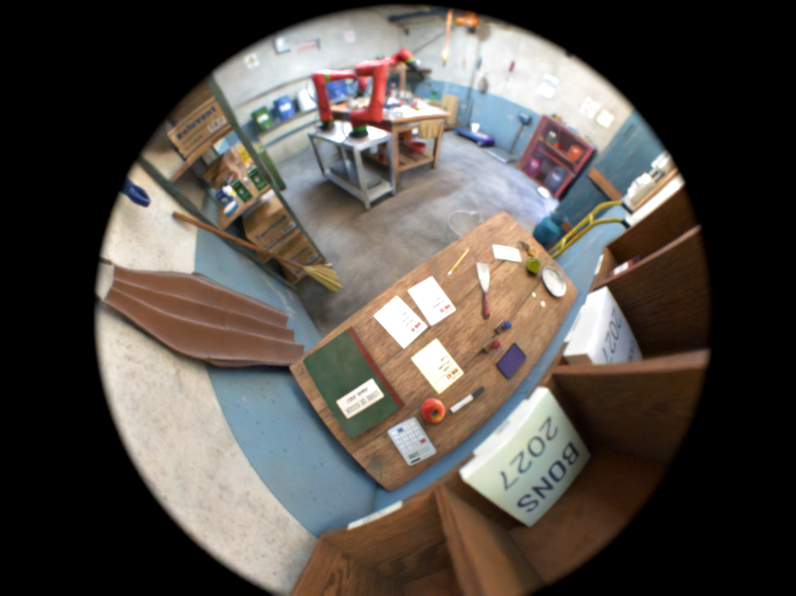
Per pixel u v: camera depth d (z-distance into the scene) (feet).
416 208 5.544
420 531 0.414
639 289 0.425
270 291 2.989
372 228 5.284
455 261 2.063
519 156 6.899
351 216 5.454
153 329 0.436
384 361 1.752
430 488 0.502
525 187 6.316
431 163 6.078
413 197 5.714
